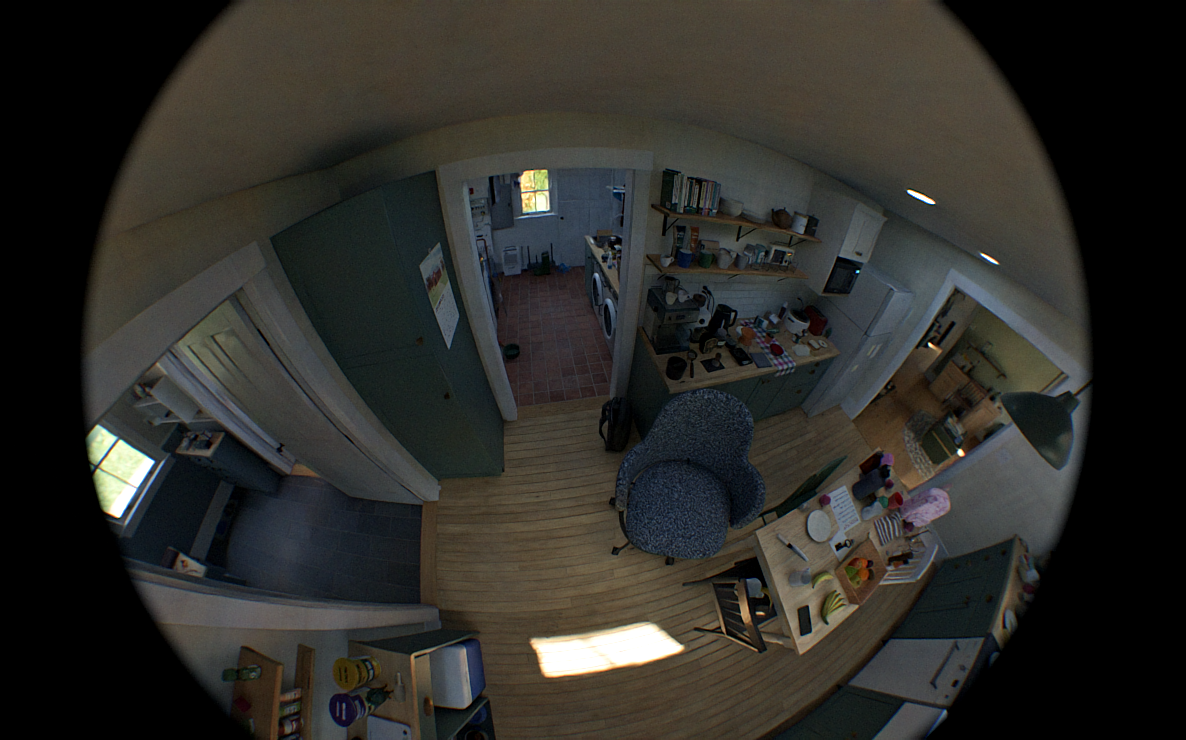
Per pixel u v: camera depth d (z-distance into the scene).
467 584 1.347
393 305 0.866
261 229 0.448
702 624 1.126
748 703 0.608
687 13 0.137
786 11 0.081
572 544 1.647
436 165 0.981
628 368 2.233
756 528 1.615
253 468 1.235
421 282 0.953
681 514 1.026
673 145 1.112
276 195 0.477
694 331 1.805
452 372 1.268
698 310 1.544
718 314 1.798
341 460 1.202
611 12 0.156
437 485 1.877
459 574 1.394
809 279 1.596
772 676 0.708
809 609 0.639
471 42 0.201
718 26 0.149
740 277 1.797
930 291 1.116
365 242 0.671
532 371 2.902
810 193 1.321
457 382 1.326
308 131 0.269
